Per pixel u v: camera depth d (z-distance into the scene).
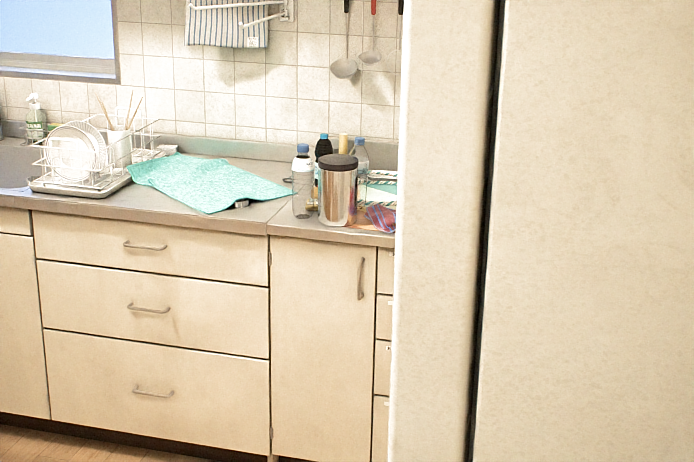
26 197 2.944
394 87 3.165
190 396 3.055
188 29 3.133
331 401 2.933
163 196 2.977
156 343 3.037
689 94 0.657
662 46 0.652
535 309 0.735
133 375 3.084
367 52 3.105
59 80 3.462
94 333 3.069
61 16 3.506
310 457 3.018
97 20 3.476
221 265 2.876
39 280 3.056
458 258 0.738
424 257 0.745
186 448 3.219
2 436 3.315
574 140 0.687
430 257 0.744
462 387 0.775
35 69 3.526
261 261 2.838
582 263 0.714
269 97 3.283
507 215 0.717
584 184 0.695
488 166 0.742
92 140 3.022
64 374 3.151
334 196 2.725
